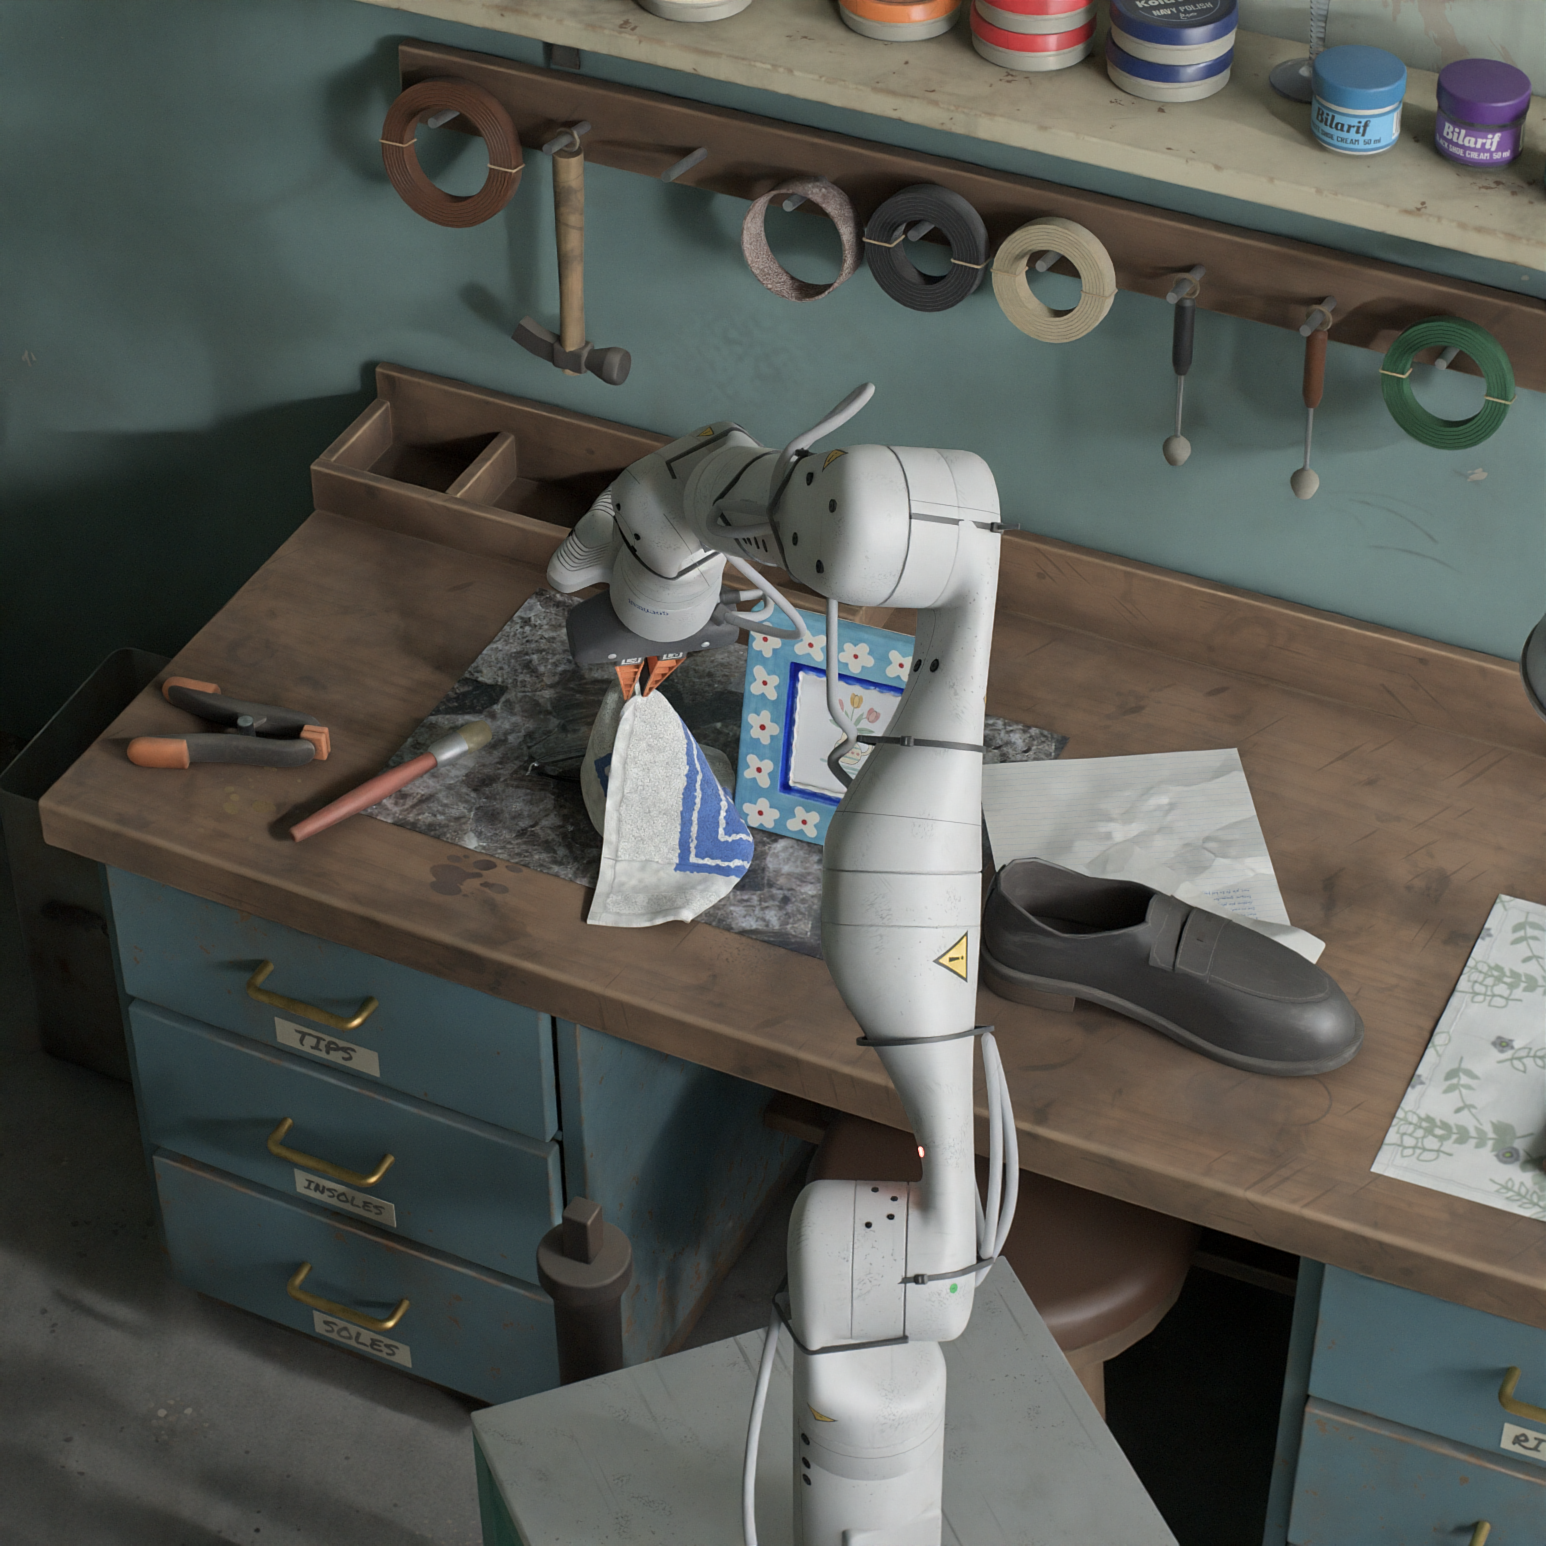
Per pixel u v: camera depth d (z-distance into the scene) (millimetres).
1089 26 2666
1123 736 2966
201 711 2994
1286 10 2700
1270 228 2807
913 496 2126
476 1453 2442
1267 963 2651
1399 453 2863
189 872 2880
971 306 2973
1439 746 2947
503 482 3244
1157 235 2828
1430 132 2592
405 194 3069
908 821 2120
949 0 2700
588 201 3091
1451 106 2528
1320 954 2753
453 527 3170
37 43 3274
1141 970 2667
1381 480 2884
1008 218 2881
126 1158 3465
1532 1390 2565
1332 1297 2603
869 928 2118
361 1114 2983
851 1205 2123
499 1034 2851
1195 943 2653
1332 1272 2590
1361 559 2933
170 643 3619
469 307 3212
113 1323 3295
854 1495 2204
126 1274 3344
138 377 3441
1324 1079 2646
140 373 3437
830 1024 2704
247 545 3495
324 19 3112
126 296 3392
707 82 2971
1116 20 2620
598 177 3072
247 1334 3284
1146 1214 2837
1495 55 2642
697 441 2442
